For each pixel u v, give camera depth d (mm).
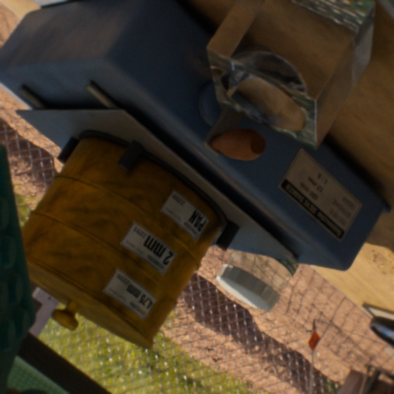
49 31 917
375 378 5487
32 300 102
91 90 829
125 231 859
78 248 853
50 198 894
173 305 914
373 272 1182
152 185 870
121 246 856
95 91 830
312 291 4828
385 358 5202
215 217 909
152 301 874
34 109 966
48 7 971
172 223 875
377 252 1112
